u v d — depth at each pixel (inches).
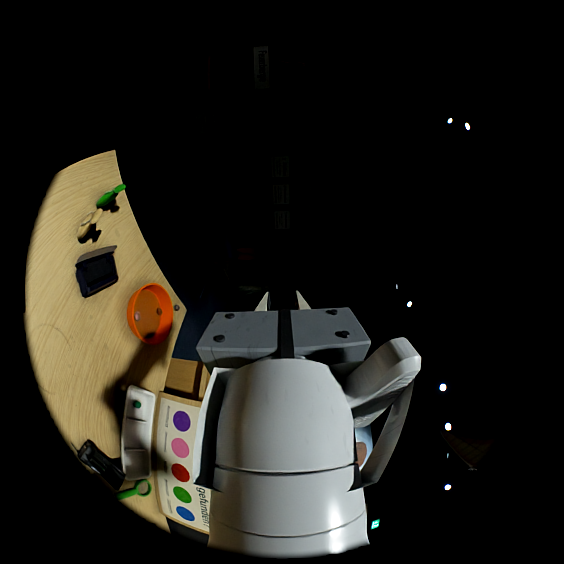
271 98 34.13
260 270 127.74
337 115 40.85
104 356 7.75
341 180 73.62
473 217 28.83
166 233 48.80
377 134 45.21
